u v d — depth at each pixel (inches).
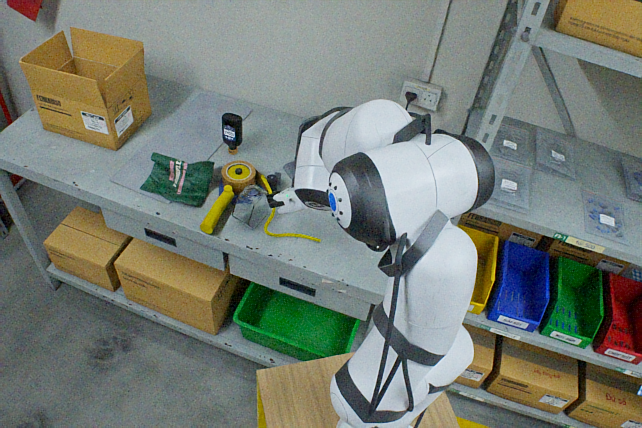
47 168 56.63
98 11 68.95
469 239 22.72
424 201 22.17
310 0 57.64
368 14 56.48
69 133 60.40
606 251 44.56
